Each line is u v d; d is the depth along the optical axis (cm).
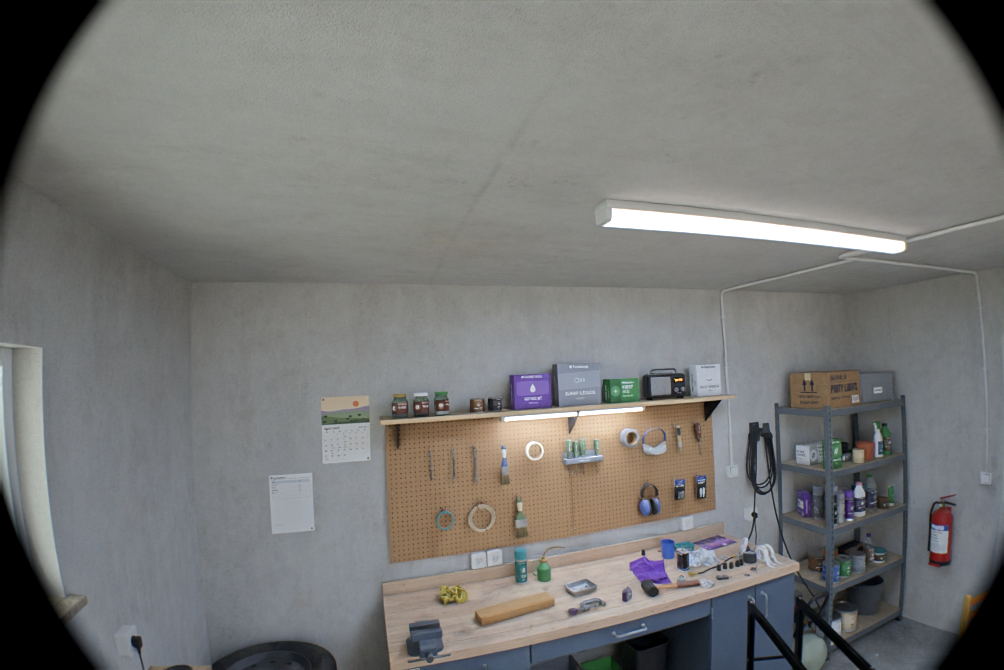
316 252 181.6
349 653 228.5
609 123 93.8
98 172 96.0
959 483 274.8
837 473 283.7
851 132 95.9
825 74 75.1
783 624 237.7
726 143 103.1
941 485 287.4
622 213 138.4
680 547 278.1
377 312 248.0
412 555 240.9
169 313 192.8
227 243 161.5
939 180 120.6
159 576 165.3
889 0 54.6
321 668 191.7
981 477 257.7
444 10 60.6
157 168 98.7
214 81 70.8
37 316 101.9
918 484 304.1
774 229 157.3
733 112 89.4
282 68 69.9
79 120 73.9
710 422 305.4
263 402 227.2
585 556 268.4
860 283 309.3
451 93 81.1
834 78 76.1
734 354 319.1
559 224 160.1
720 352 315.4
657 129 96.6
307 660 198.7
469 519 246.6
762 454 320.4
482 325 265.3
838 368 351.7
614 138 100.3
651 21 63.8
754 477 306.2
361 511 237.3
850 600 311.9
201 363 219.5
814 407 301.1
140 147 88.3
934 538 275.5
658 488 289.3
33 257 99.3
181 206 123.0
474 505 253.2
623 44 69.1
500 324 268.6
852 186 128.5
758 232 155.7
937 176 117.8
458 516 250.1
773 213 154.3
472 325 263.5
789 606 239.8
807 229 162.8
